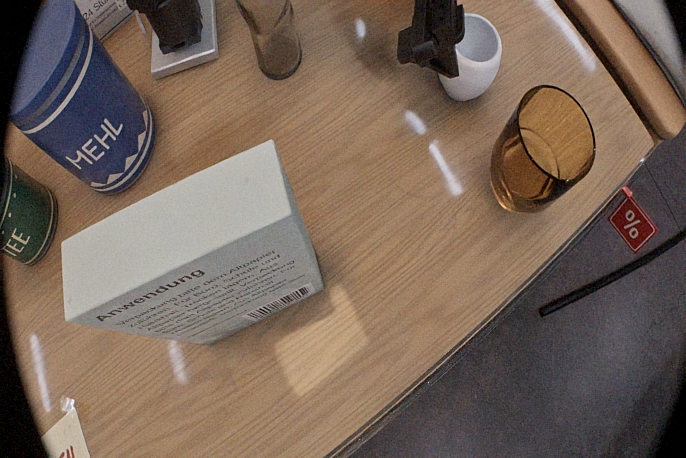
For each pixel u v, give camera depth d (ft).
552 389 3.187
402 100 1.222
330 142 1.176
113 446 0.900
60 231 1.091
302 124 1.196
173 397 0.946
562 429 3.076
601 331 3.331
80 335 0.991
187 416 0.932
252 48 1.295
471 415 3.142
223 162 0.515
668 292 3.421
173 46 1.226
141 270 0.468
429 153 1.161
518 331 3.355
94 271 0.468
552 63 1.274
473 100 1.221
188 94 1.240
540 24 1.332
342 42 1.298
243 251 0.528
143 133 1.097
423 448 3.069
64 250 0.477
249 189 0.502
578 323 3.362
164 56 1.239
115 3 1.269
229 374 0.966
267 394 0.951
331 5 1.353
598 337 3.314
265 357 0.980
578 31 1.460
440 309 1.015
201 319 0.734
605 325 3.347
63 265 0.470
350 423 0.929
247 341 0.992
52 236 1.075
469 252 1.063
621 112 1.215
